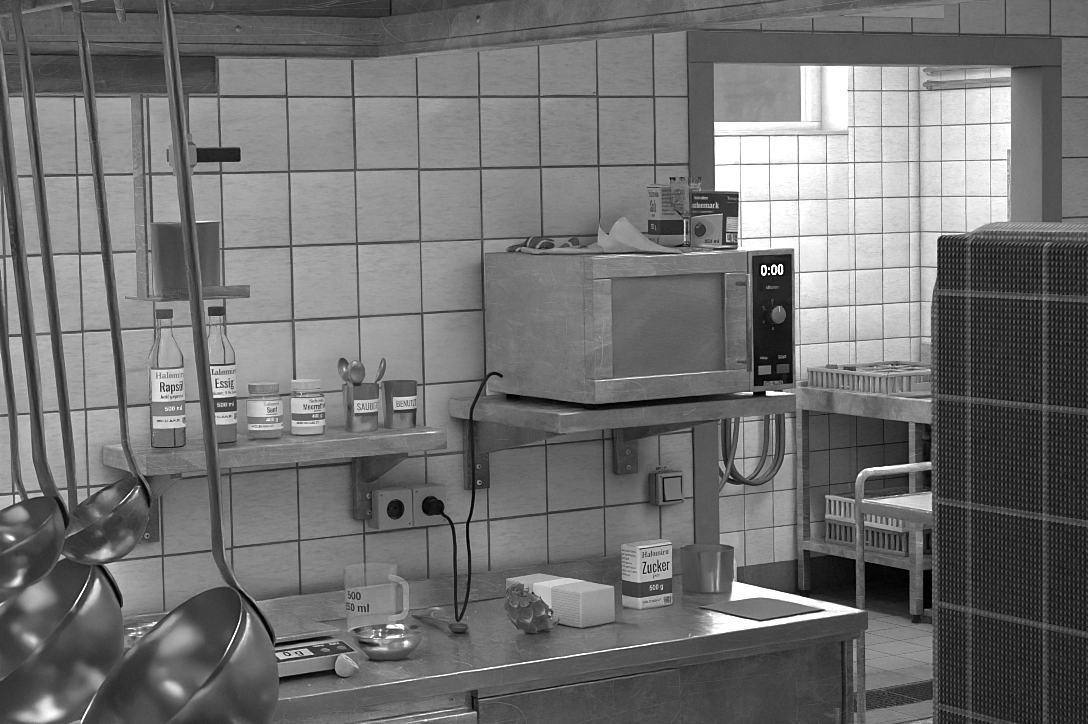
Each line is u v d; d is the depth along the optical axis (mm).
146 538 4739
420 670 4443
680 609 5007
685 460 5469
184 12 2955
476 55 5107
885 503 6767
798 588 10107
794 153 10016
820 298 10138
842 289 10199
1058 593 604
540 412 4810
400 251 5036
